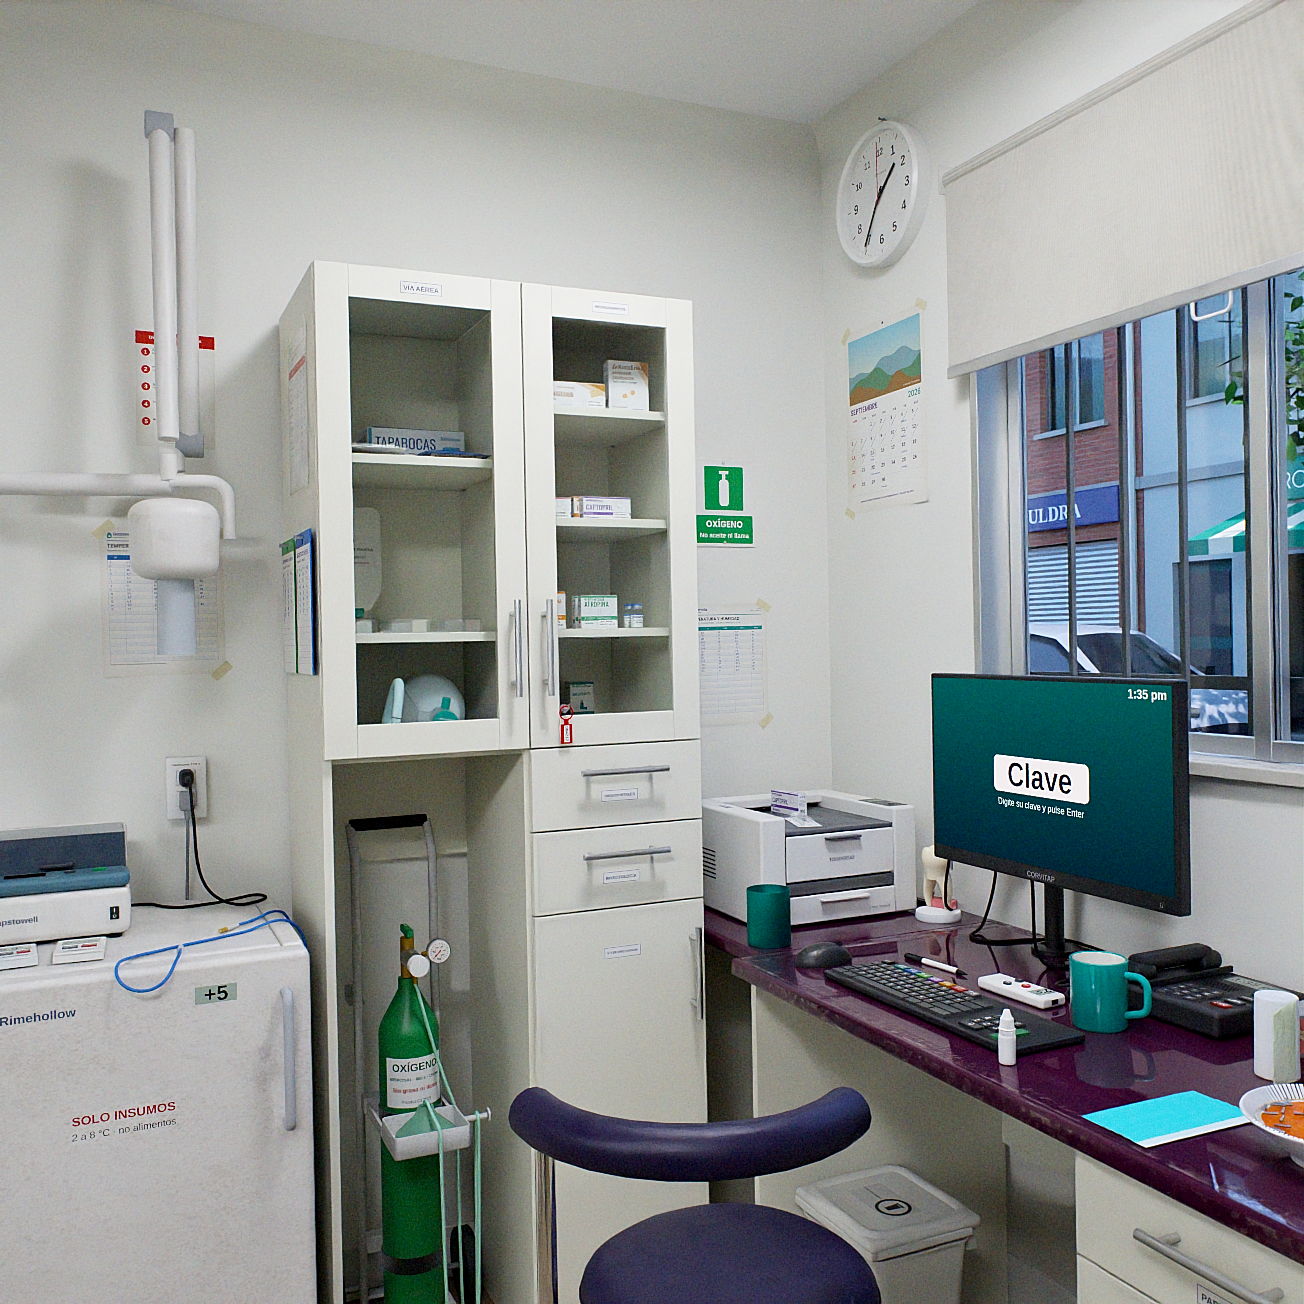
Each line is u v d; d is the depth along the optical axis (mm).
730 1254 1487
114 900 1986
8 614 2201
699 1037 2313
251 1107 1865
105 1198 1780
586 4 2265
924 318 2570
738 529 2822
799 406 2894
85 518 2254
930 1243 1993
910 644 2638
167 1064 1815
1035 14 2243
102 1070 1778
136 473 2290
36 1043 1743
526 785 2188
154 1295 1808
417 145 2512
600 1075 2229
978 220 2340
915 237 2590
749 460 2837
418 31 2353
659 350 2410
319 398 2020
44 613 2226
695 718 2310
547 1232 1405
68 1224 1760
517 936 2238
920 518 2597
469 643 2484
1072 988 1737
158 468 2306
